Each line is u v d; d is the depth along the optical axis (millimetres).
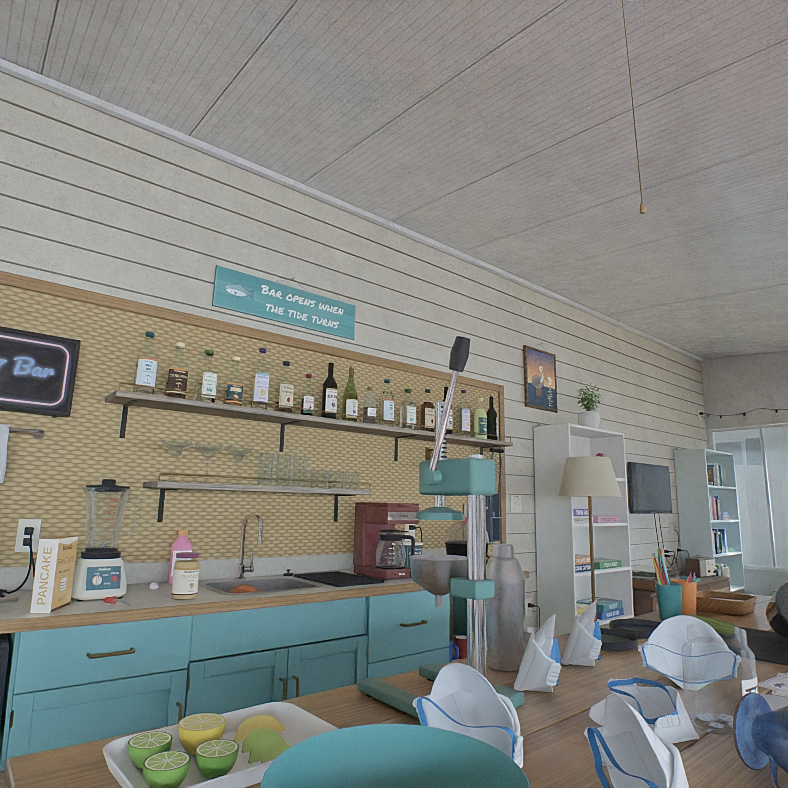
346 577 2385
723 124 2124
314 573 2491
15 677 1427
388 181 2803
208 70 2057
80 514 2034
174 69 2062
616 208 2885
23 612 1522
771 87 1895
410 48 1875
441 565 872
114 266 2262
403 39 1836
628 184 2636
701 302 4242
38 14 1817
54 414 1983
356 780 555
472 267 3767
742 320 4607
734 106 2014
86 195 2227
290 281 2811
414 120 2281
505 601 1059
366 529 2572
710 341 5364
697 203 2754
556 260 3662
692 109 2056
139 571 2123
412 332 3307
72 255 2163
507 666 1043
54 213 2141
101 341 2166
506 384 3827
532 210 2988
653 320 4825
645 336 5252
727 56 1777
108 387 2160
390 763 573
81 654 1534
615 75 1919
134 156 2377
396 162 2617
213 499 2369
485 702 675
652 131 2213
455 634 3100
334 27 1805
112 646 1588
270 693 1883
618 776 579
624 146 2334
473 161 2555
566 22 1706
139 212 2359
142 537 2163
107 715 1558
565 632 3497
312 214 2949
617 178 2592
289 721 766
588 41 1776
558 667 869
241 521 2436
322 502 2717
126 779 553
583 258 3590
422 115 2243
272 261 2754
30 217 2081
